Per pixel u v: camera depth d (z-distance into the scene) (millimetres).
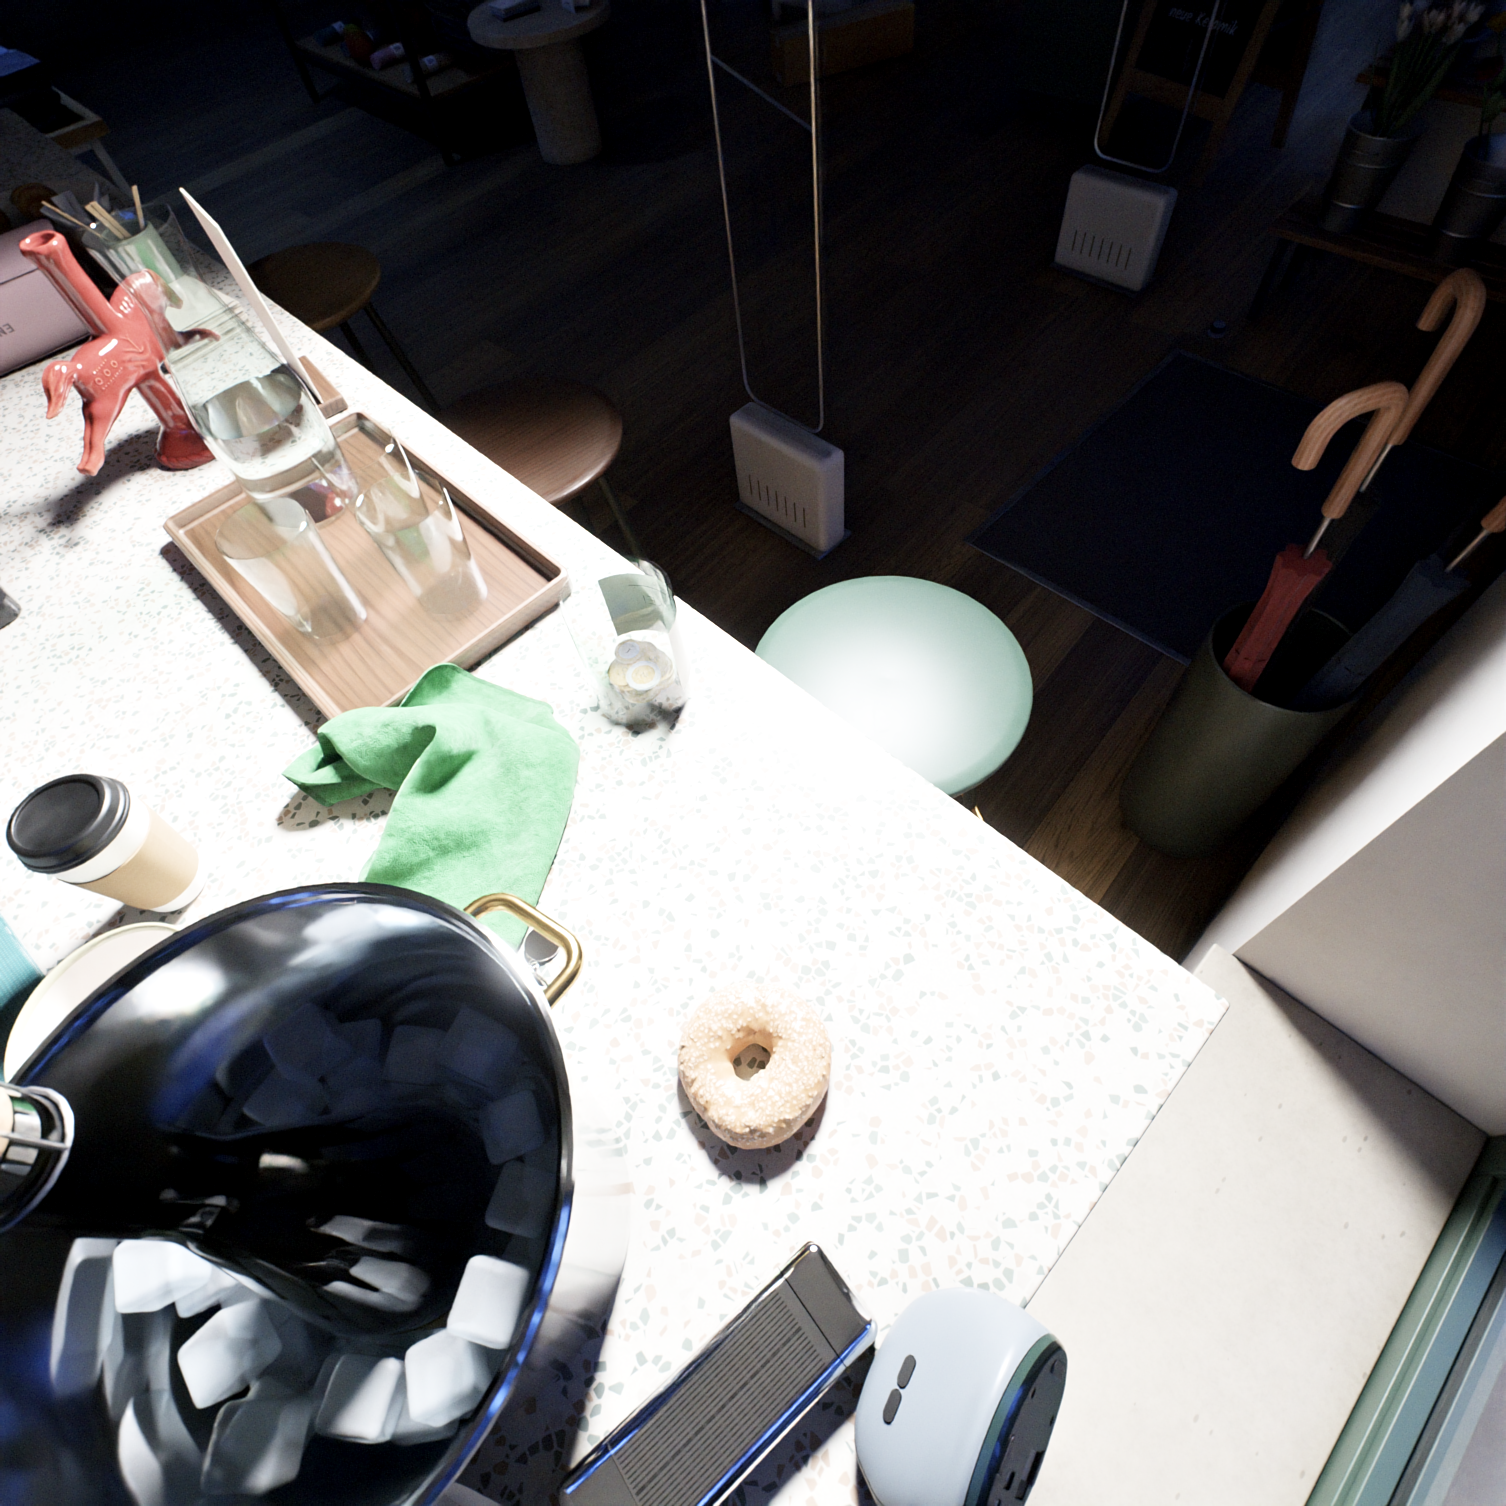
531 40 2839
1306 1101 836
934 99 3303
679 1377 382
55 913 575
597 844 567
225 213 3307
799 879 539
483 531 743
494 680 656
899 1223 428
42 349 979
